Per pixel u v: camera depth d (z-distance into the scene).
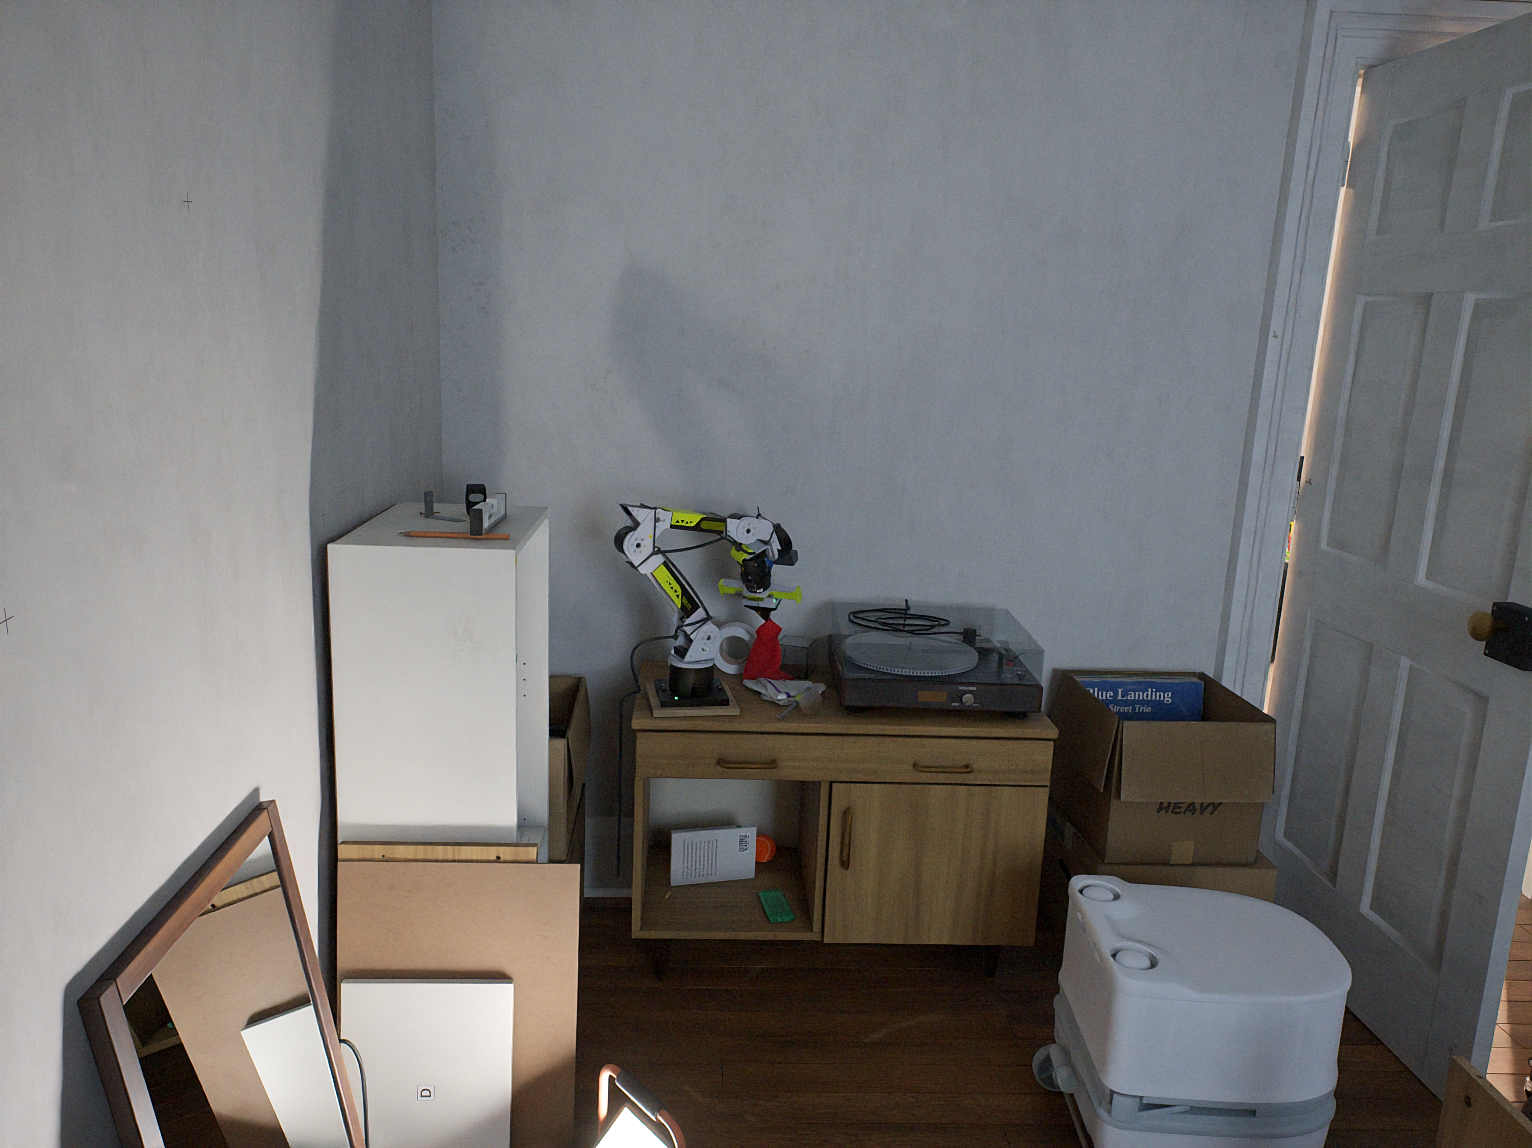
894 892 2.375
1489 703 2.079
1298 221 2.525
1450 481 2.199
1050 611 2.740
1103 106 2.496
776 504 2.651
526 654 2.157
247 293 1.462
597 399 2.579
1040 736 2.323
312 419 1.717
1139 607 2.748
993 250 2.550
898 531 2.679
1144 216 2.551
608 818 2.790
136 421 1.185
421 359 2.374
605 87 2.439
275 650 1.594
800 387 2.595
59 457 1.046
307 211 1.674
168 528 1.262
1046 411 2.635
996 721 2.356
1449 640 2.184
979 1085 2.177
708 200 2.498
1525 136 2.037
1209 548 2.725
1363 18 2.447
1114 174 2.528
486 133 2.447
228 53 1.390
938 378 2.606
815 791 2.440
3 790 0.979
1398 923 2.329
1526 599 1.998
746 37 2.431
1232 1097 1.803
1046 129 2.500
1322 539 2.604
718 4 2.414
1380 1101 2.192
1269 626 2.753
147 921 1.246
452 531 1.848
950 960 2.597
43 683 1.032
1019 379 2.616
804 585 2.697
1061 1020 2.078
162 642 1.257
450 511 2.027
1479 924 2.095
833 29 2.436
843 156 2.492
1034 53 2.466
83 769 1.104
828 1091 2.141
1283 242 2.533
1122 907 1.994
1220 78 2.496
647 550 2.239
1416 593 2.279
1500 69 2.097
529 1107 1.854
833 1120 2.065
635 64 2.432
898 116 2.480
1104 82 2.486
